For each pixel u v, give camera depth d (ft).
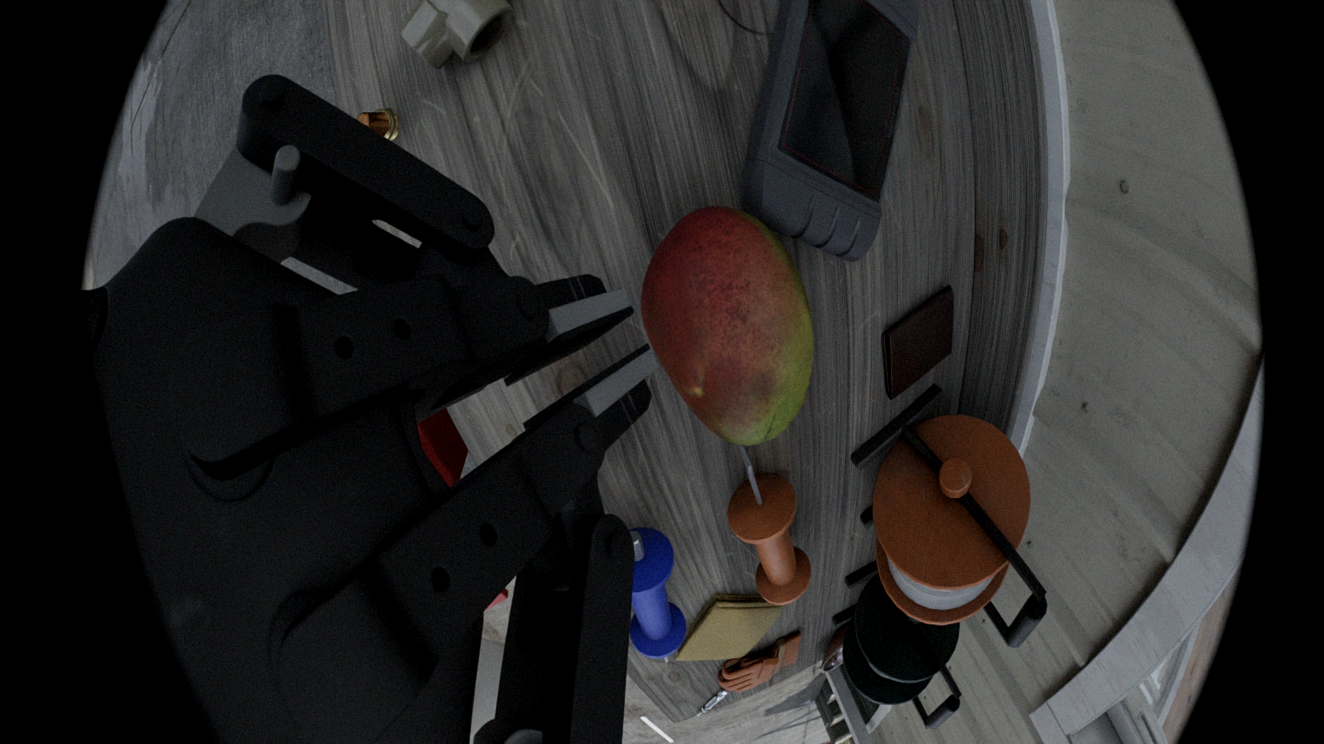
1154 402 0.440
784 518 1.108
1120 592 0.534
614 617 0.200
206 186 1.660
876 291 1.104
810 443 1.294
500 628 5.629
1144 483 0.480
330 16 0.431
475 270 0.219
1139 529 0.483
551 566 0.222
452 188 0.197
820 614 1.917
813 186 0.802
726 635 1.622
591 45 0.686
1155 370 0.429
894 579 1.235
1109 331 0.638
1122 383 0.598
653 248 0.914
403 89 0.605
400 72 0.584
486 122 0.702
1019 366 1.024
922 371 1.236
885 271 1.082
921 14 0.736
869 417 1.321
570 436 0.225
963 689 1.719
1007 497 0.902
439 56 0.539
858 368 1.211
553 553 0.221
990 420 1.248
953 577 0.875
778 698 10.078
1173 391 0.345
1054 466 1.003
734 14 0.707
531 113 0.722
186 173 1.338
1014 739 1.051
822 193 0.812
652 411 1.097
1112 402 0.655
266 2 1.149
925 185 0.987
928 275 1.129
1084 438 0.797
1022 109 0.664
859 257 0.920
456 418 0.970
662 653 1.272
